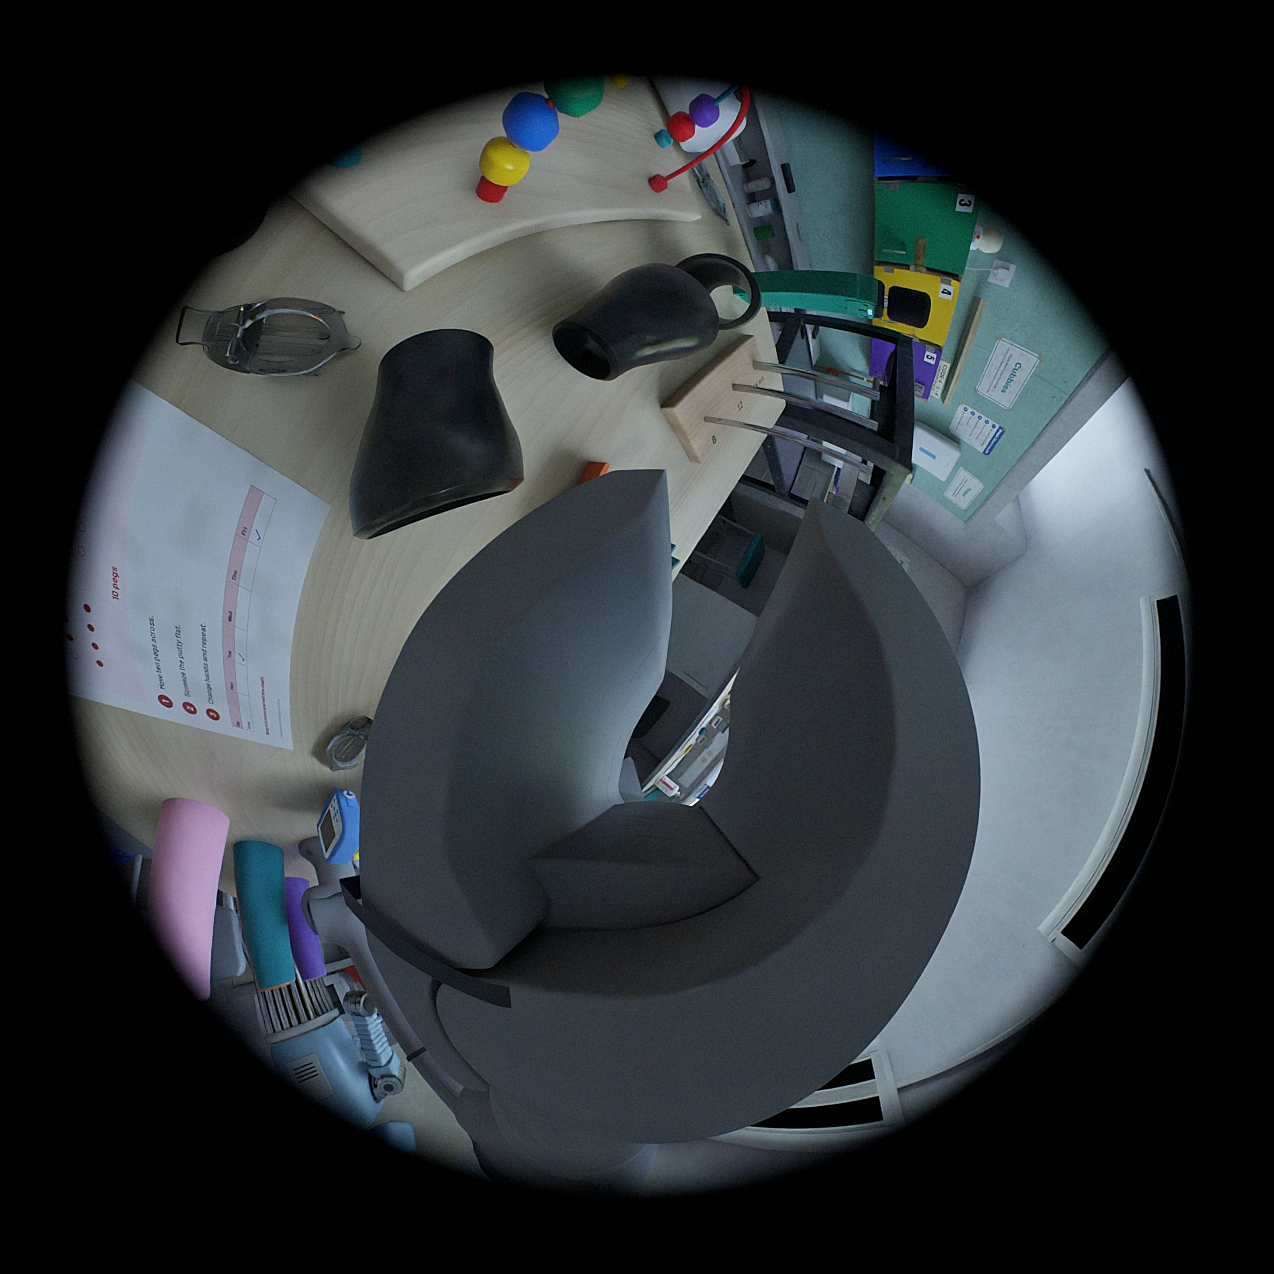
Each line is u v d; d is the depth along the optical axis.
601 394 0.140
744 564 1.401
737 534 1.965
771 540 1.706
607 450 0.183
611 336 0.067
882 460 0.258
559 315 0.067
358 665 0.113
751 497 1.388
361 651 0.113
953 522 0.579
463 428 0.052
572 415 0.141
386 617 0.123
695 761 1.736
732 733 0.079
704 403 0.189
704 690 1.326
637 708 0.081
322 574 0.069
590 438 0.165
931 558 0.997
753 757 0.051
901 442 0.198
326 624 0.082
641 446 0.202
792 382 0.400
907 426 0.169
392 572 0.114
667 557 0.064
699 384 0.167
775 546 1.741
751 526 1.729
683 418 0.188
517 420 0.118
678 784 1.786
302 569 0.054
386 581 0.113
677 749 1.284
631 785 1.053
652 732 1.958
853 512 0.615
